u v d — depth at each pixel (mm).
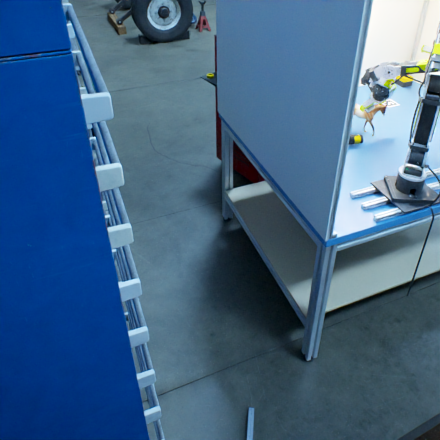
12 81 478
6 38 454
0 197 540
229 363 1749
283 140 1507
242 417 1571
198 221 2490
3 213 553
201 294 2044
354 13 1012
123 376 818
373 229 1435
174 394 1641
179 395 1638
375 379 1696
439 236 2057
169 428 1538
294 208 1545
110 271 674
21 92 488
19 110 497
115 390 830
